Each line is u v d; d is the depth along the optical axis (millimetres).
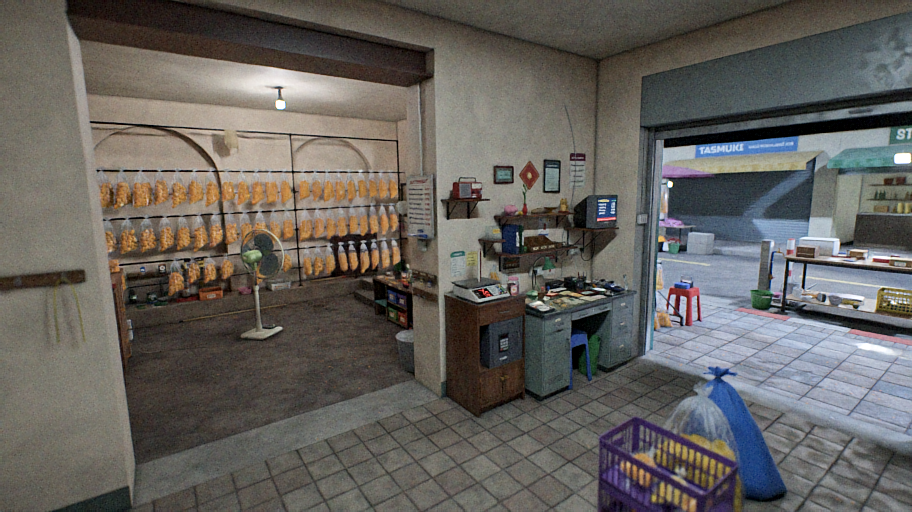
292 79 4820
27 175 1976
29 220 1996
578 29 3440
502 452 2801
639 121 3970
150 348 4803
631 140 4054
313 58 2729
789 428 3026
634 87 3979
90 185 2170
